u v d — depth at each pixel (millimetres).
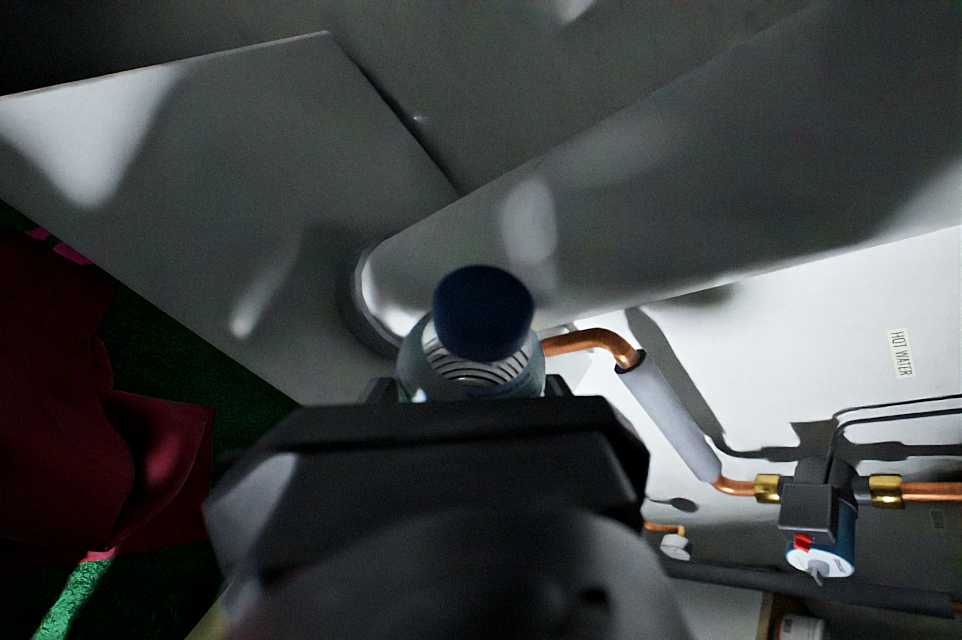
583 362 668
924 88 164
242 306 345
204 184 336
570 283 286
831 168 190
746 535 1051
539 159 284
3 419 235
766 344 586
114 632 272
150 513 279
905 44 163
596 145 247
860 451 693
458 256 312
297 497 95
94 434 264
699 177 214
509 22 394
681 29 361
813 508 560
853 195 195
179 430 294
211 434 315
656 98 232
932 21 159
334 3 426
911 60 163
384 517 93
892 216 202
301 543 85
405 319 374
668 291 284
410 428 123
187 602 299
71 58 576
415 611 55
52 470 244
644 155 226
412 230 359
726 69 207
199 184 334
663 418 610
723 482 733
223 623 284
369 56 455
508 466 118
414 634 53
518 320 153
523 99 441
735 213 217
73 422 257
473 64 430
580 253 265
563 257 272
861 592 898
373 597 59
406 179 471
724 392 685
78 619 262
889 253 447
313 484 100
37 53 587
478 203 305
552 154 273
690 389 704
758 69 194
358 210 426
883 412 615
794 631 1035
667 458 890
